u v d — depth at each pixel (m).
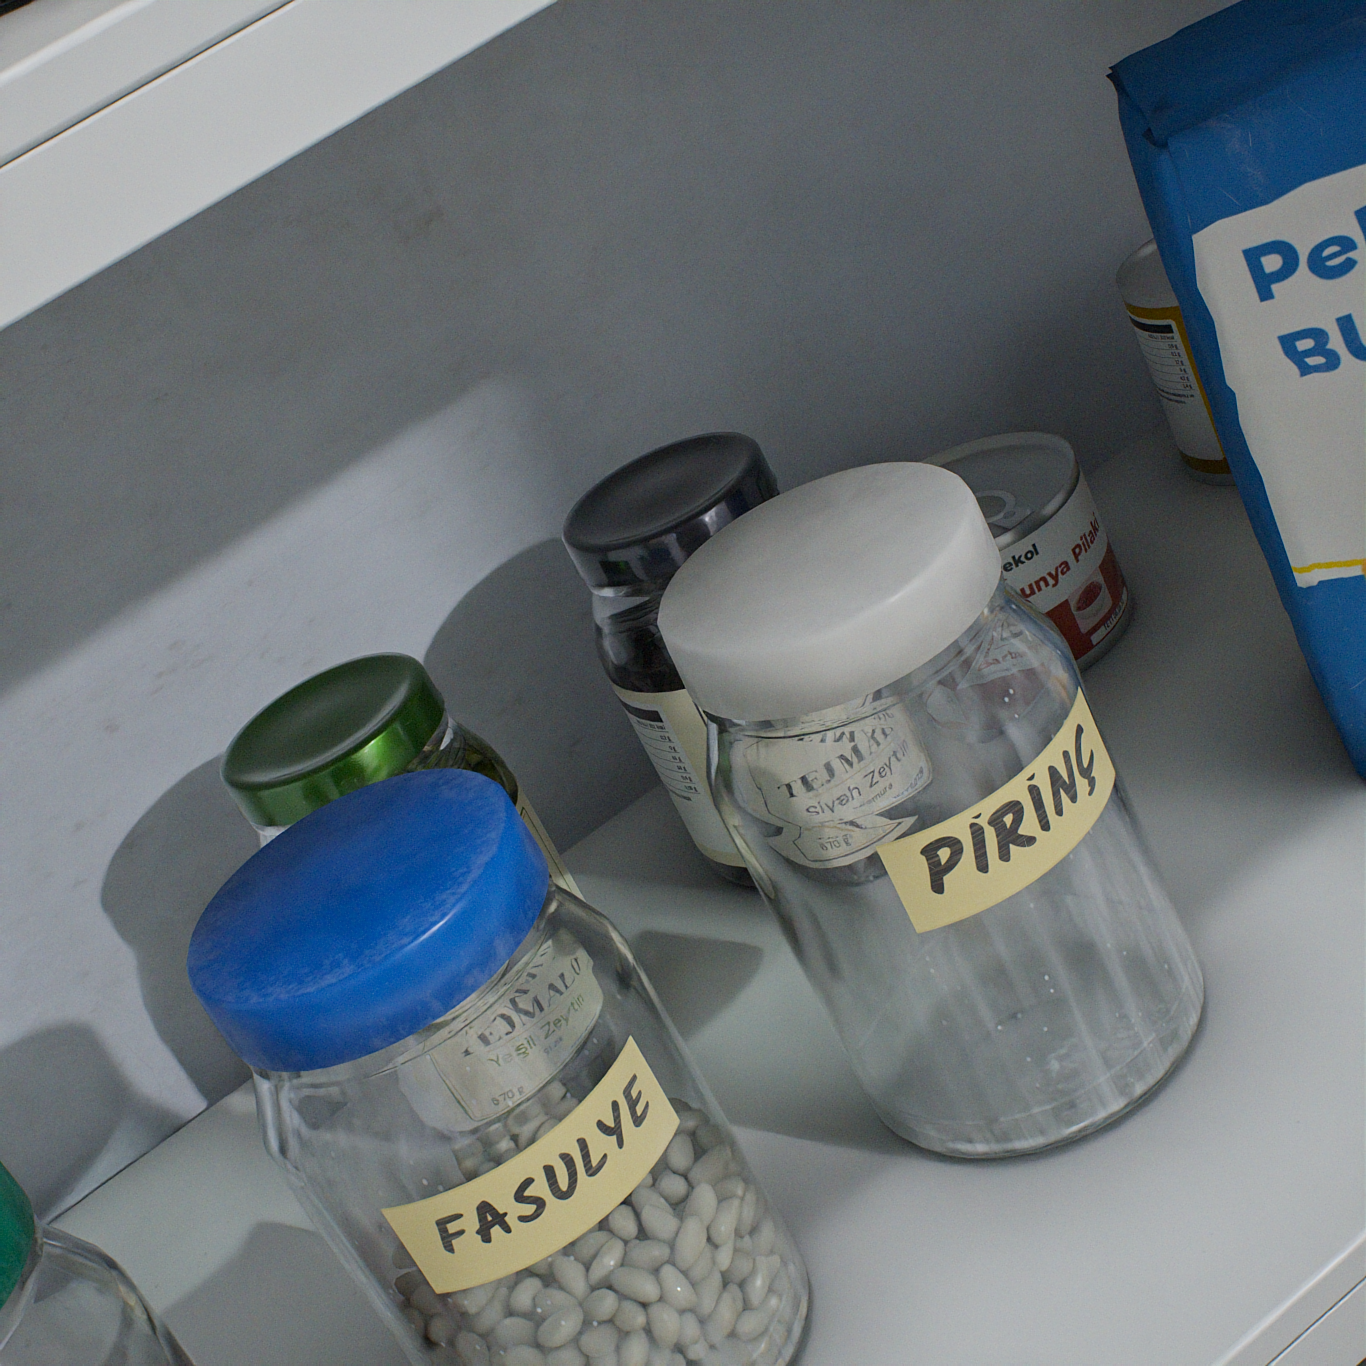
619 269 0.820
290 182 0.757
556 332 0.815
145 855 0.789
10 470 0.737
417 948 0.494
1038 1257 0.572
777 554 0.575
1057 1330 0.550
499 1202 0.513
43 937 0.779
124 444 0.752
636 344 0.831
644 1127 0.530
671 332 0.836
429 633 0.819
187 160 0.349
